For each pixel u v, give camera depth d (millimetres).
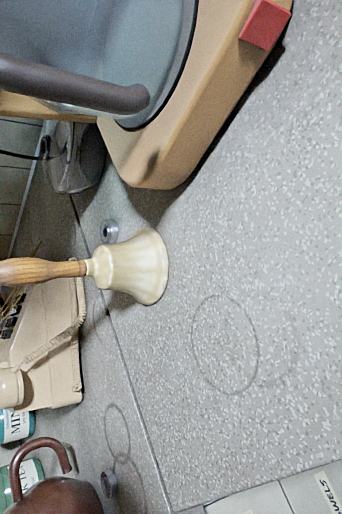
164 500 395
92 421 546
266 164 272
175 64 274
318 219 239
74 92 212
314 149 240
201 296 336
